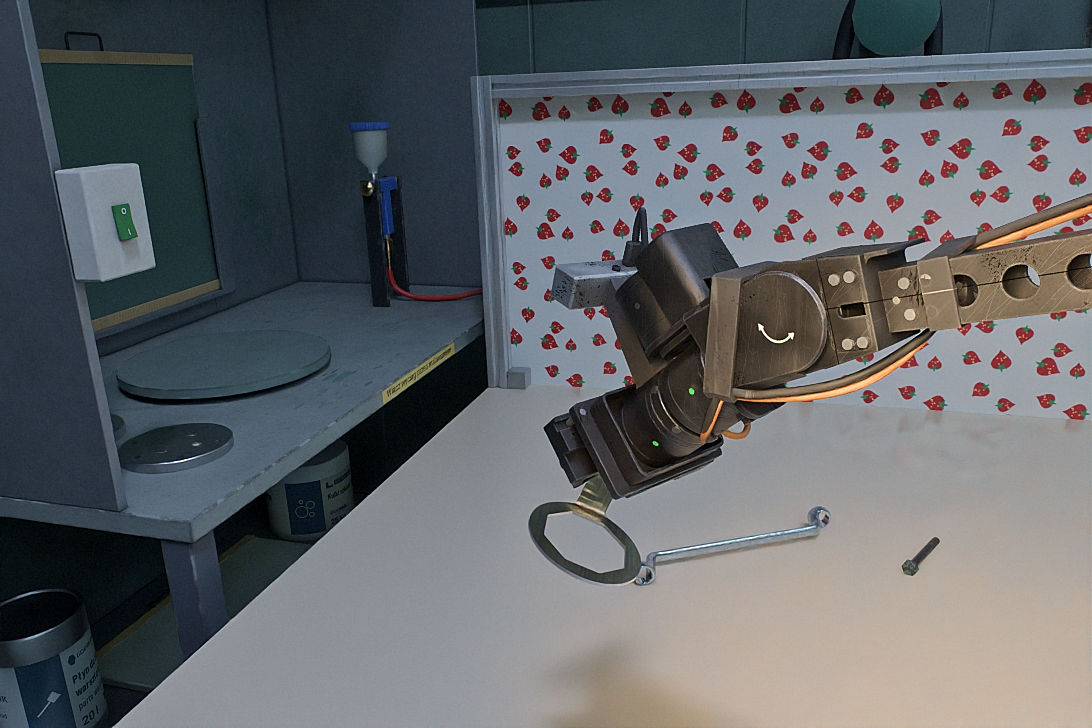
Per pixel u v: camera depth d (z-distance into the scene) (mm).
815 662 901
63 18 1573
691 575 1069
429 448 1482
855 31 1614
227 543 2212
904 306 441
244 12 2051
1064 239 381
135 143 1719
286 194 2250
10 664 1435
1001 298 406
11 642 1426
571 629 972
